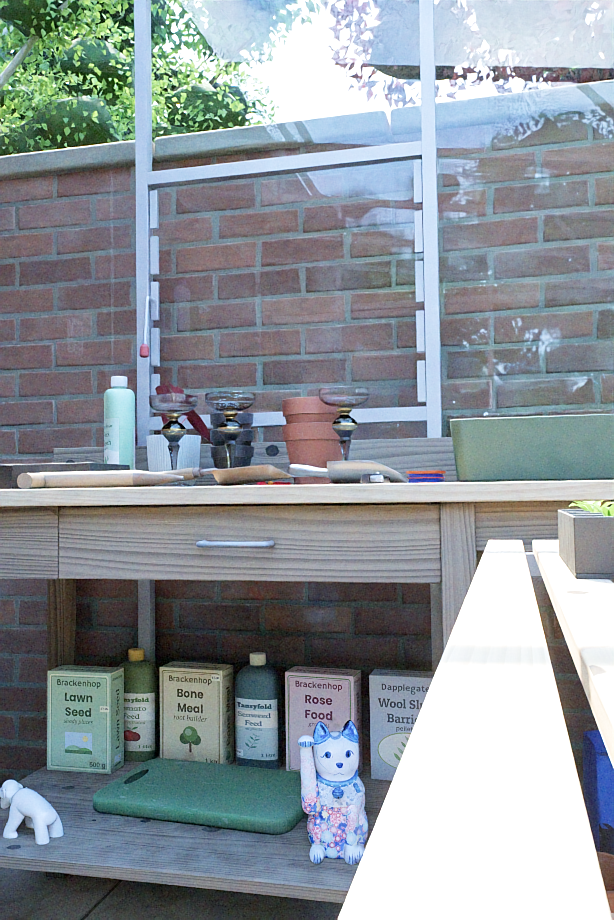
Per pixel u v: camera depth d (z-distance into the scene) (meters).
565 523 0.740
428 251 1.812
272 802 1.509
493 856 0.160
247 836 1.431
